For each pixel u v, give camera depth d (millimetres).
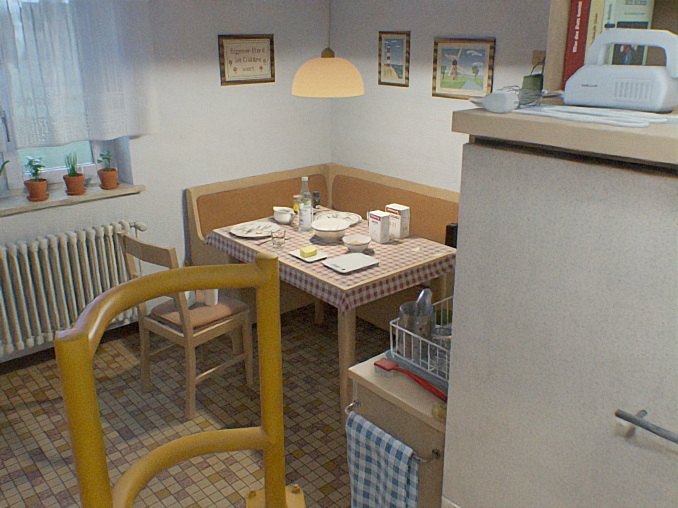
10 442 2872
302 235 3312
